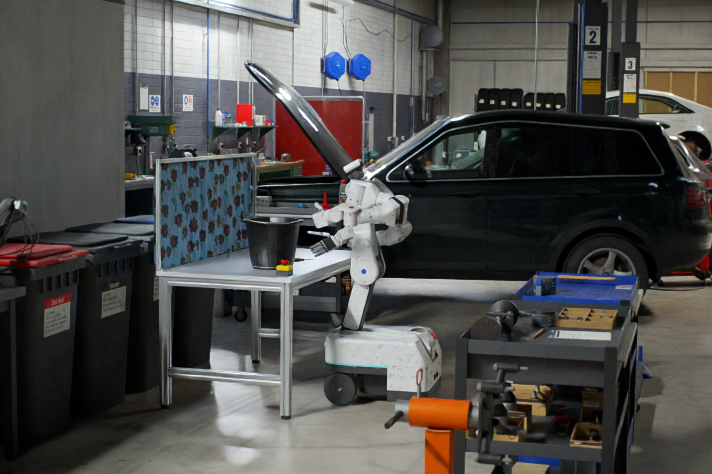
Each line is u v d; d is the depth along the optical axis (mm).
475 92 30241
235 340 8782
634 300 5253
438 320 9743
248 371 7732
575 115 10110
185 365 7713
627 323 4432
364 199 6657
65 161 7479
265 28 18465
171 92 15273
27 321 5819
